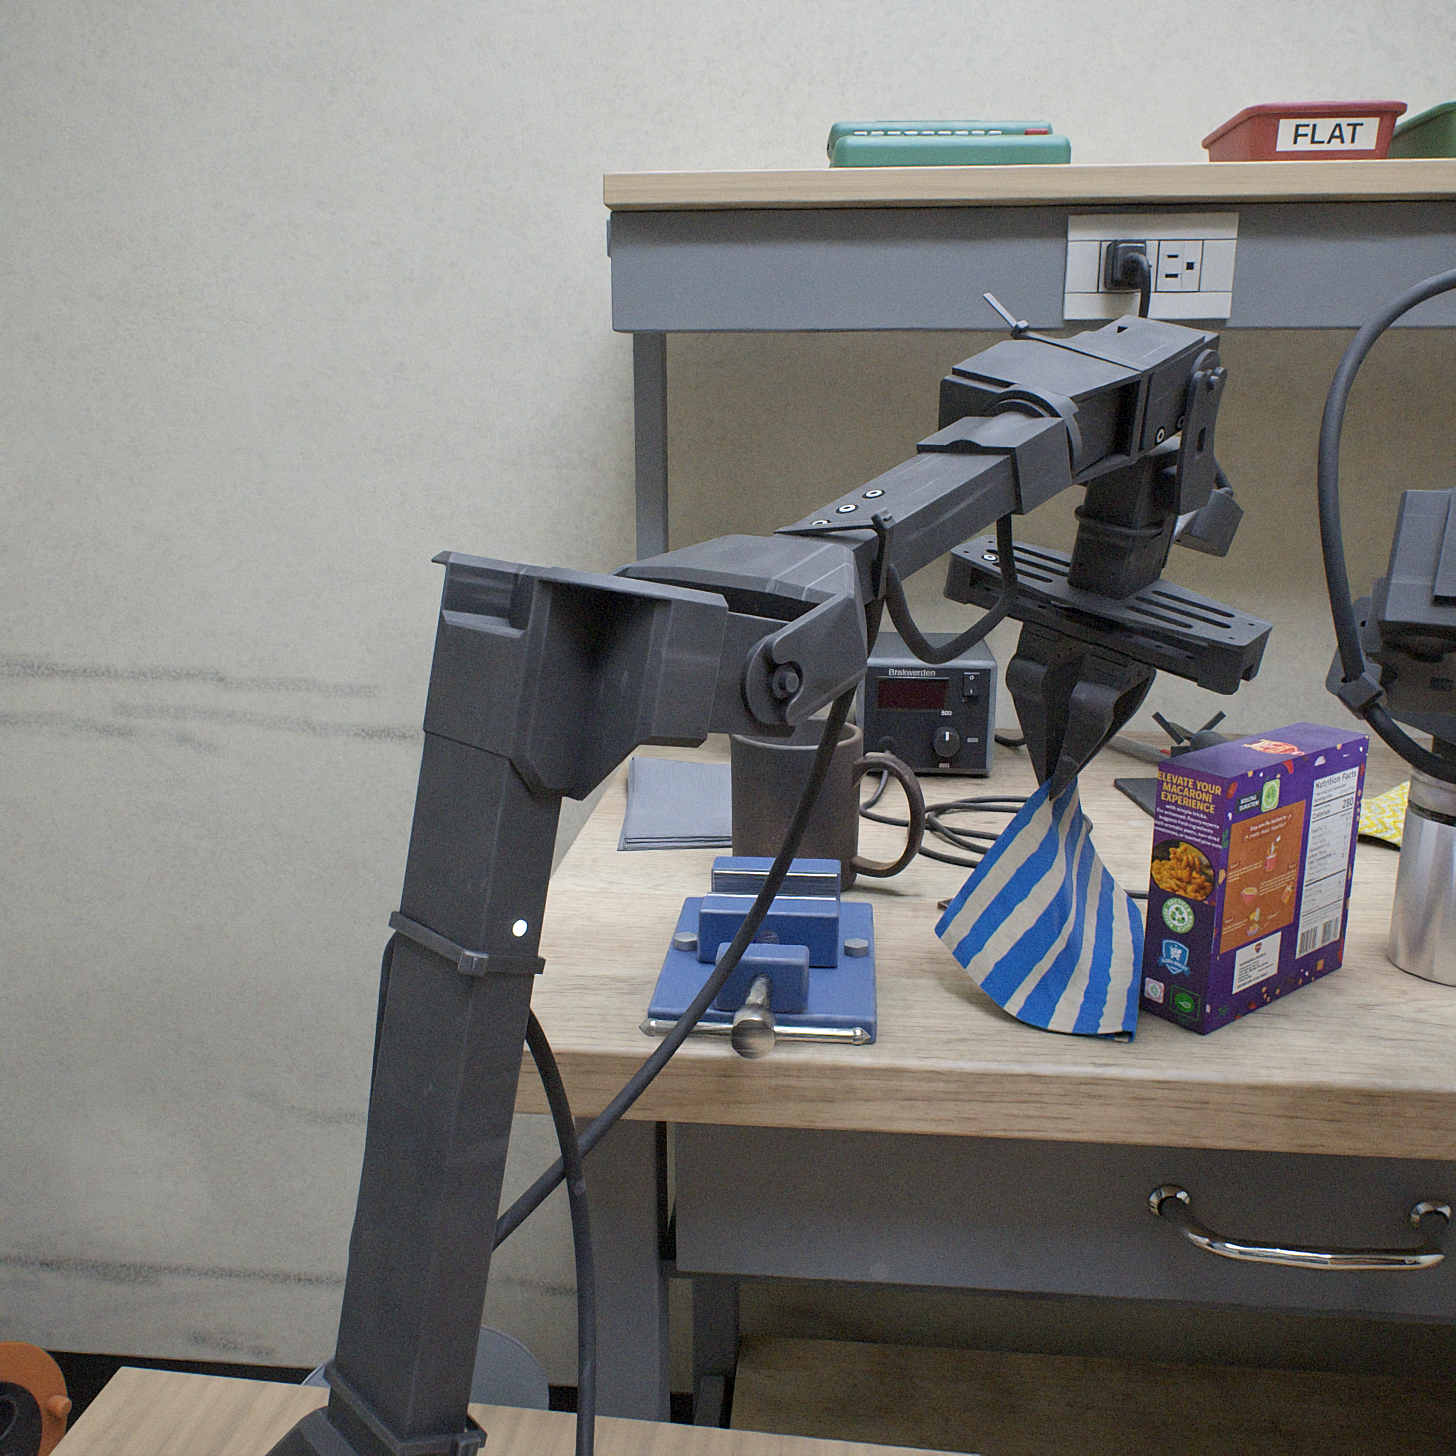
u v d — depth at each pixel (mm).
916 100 1124
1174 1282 686
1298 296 916
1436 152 931
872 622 449
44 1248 1493
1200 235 907
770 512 1219
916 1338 1416
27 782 1355
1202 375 553
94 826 1360
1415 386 1141
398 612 1275
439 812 366
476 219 1181
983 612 1223
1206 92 1101
